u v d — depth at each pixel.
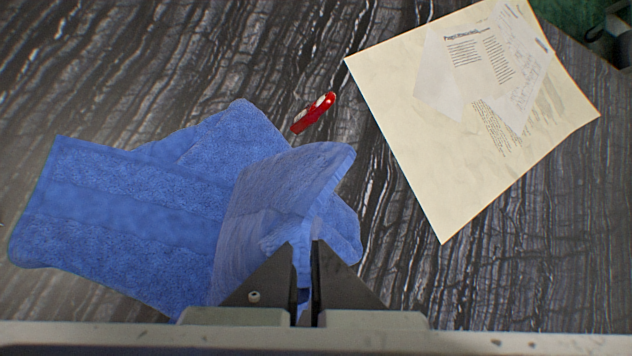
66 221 0.289
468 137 0.512
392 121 0.460
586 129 0.638
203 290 0.307
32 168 0.297
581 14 2.119
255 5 0.409
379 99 0.458
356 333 0.057
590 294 0.563
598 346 0.056
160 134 0.342
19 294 0.279
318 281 0.103
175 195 0.313
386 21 0.487
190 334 0.056
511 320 0.486
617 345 0.056
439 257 0.454
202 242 0.314
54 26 0.321
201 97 0.365
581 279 0.561
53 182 0.297
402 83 0.478
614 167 0.654
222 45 0.384
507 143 0.544
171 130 0.347
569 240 0.565
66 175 0.300
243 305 0.084
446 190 0.477
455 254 0.466
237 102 0.348
